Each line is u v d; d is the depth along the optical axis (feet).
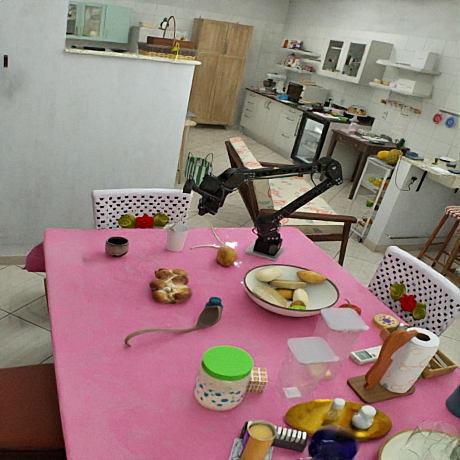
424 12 15.609
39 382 4.885
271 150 22.918
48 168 8.697
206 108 24.747
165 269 5.605
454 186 11.243
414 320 5.759
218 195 5.940
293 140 20.594
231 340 4.747
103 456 3.180
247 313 5.256
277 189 12.890
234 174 5.761
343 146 18.784
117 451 3.255
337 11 20.311
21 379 4.876
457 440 3.718
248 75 25.952
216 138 23.646
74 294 5.063
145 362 4.239
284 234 7.480
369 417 3.716
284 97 21.375
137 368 4.146
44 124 8.195
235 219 13.791
